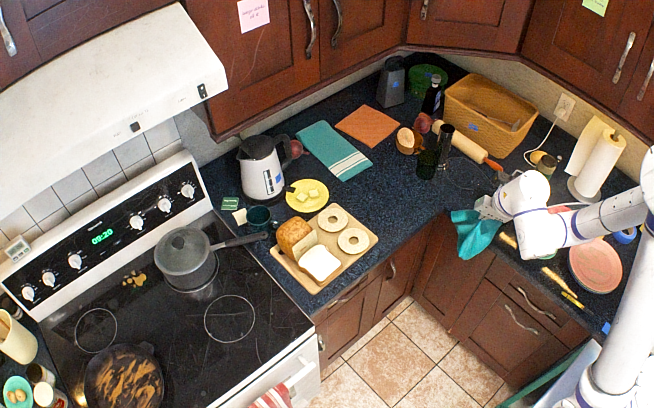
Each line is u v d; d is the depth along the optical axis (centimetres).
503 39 123.0
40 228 112.7
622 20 90.7
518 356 164.5
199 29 79.7
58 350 111.9
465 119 164.7
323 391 192.6
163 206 129.1
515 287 144.7
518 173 158.6
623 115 106.6
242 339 117.5
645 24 84.6
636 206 75.5
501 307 156.2
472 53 128.6
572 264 127.3
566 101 152.6
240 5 83.5
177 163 127.6
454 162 162.4
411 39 127.0
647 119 99.7
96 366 107.5
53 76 61.9
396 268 168.6
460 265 165.7
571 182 154.2
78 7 59.5
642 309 58.1
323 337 155.8
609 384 65.9
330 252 130.7
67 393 104.1
